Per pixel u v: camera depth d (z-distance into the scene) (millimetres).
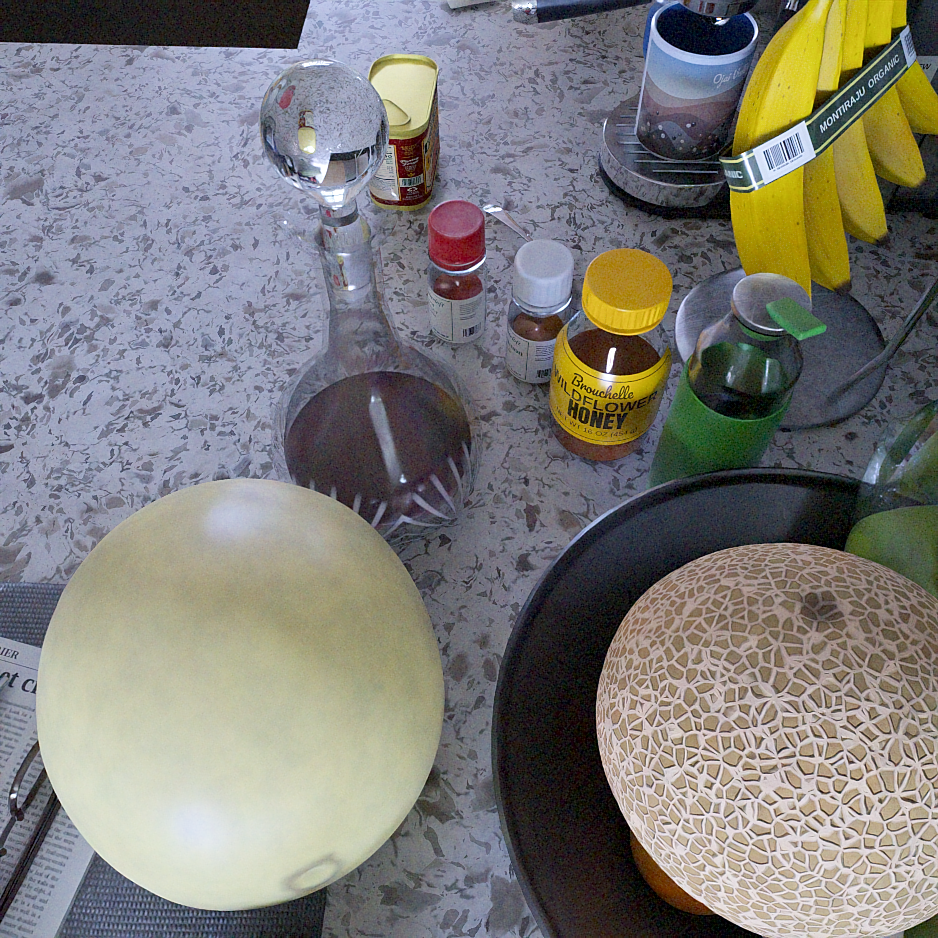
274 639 342
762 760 294
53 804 479
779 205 476
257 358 656
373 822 363
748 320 422
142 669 334
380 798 361
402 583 408
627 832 439
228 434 619
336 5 913
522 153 782
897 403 629
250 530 374
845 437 613
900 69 516
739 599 326
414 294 690
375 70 717
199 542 366
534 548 568
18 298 692
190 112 818
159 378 647
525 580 556
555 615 461
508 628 539
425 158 704
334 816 346
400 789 372
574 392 545
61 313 683
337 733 344
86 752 338
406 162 697
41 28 2491
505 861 467
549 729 439
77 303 688
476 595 551
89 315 681
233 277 702
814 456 605
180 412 630
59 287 698
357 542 401
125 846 341
